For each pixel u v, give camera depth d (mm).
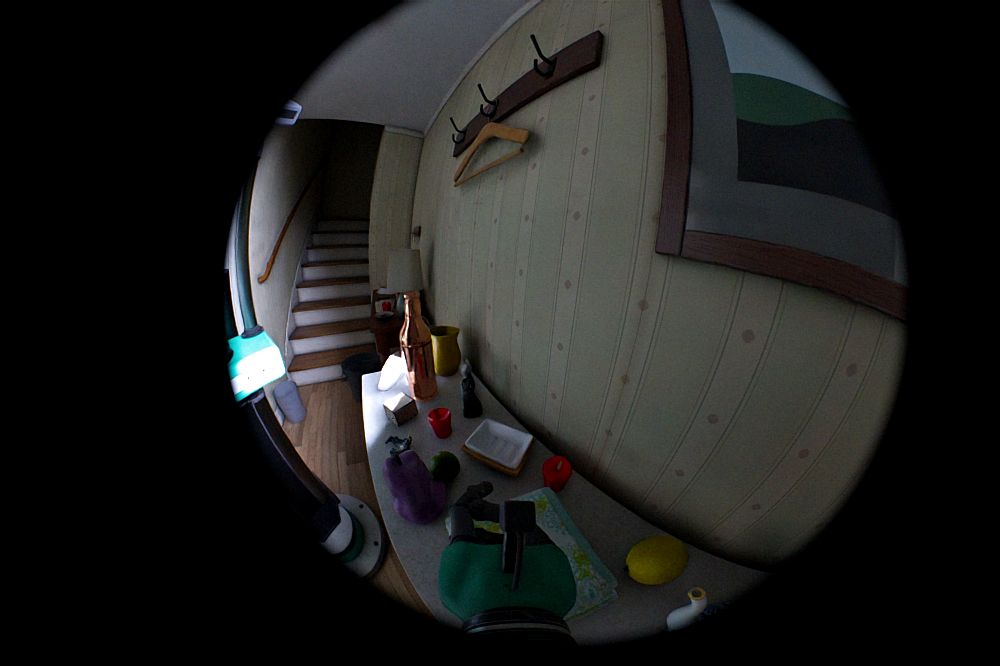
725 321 192
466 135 571
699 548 187
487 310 541
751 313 172
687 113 162
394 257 806
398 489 170
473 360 656
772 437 150
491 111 450
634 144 234
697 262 208
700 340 212
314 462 510
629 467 285
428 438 354
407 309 405
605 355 304
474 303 597
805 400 129
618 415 295
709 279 201
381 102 746
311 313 1218
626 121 234
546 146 343
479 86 376
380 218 1279
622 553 190
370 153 2015
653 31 162
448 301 784
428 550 147
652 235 240
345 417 916
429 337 449
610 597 109
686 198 185
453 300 736
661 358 246
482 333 578
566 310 348
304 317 1161
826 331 117
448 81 736
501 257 470
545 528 204
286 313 944
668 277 233
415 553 134
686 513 214
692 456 217
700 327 212
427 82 702
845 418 90
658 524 245
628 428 284
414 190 1417
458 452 344
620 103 234
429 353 449
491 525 195
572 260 329
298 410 669
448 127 796
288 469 219
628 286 270
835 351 109
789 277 128
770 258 139
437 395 492
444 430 360
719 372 198
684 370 227
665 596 108
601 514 261
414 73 599
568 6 241
